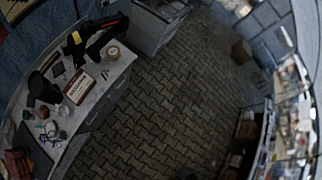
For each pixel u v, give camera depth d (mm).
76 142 961
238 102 2344
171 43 2124
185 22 2531
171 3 1459
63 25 727
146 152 1394
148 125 1522
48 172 317
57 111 462
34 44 500
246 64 3073
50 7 442
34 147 328
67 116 534
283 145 3193
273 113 1686
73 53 498
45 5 380
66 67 610
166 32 1317
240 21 3176
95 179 1004
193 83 2009
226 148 1851
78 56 499
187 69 2056
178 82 1902
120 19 545
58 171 708
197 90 1991
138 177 1226
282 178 1444
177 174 1391
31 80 300
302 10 814
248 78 2864
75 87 570
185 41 2283
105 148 1223
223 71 2441
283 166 2929
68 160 837
